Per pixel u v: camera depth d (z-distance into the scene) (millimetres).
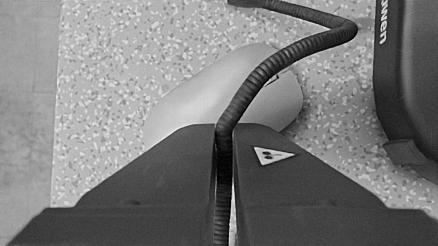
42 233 53
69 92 210
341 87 190
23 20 1190
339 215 55
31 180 1195
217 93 169
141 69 204
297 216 55
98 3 207
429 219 53
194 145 105
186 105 173
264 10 194
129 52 205
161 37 202
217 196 126
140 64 204
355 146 189
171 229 52
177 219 55
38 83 1186
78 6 208
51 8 1176
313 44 115
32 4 1184
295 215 55
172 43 201
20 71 1194
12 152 1202
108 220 56
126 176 86
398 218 53
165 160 95
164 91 202
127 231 52
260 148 100
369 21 187
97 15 207
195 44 200
